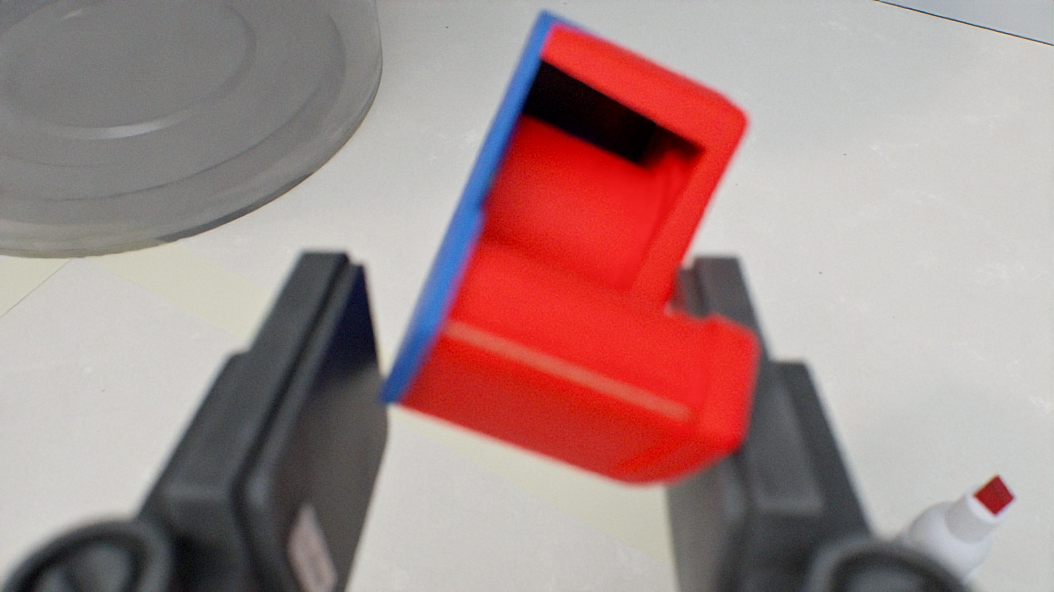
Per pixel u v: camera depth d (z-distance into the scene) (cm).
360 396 9.3
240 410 6.9
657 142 12.9
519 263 6.5
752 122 39.9
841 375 30.5
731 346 6.6
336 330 8.3
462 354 6.2
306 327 8.0
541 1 46.8
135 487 27.7
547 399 6.5
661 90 9.1
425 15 46.0
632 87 9.1
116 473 28.1
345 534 8.8
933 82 41.8
